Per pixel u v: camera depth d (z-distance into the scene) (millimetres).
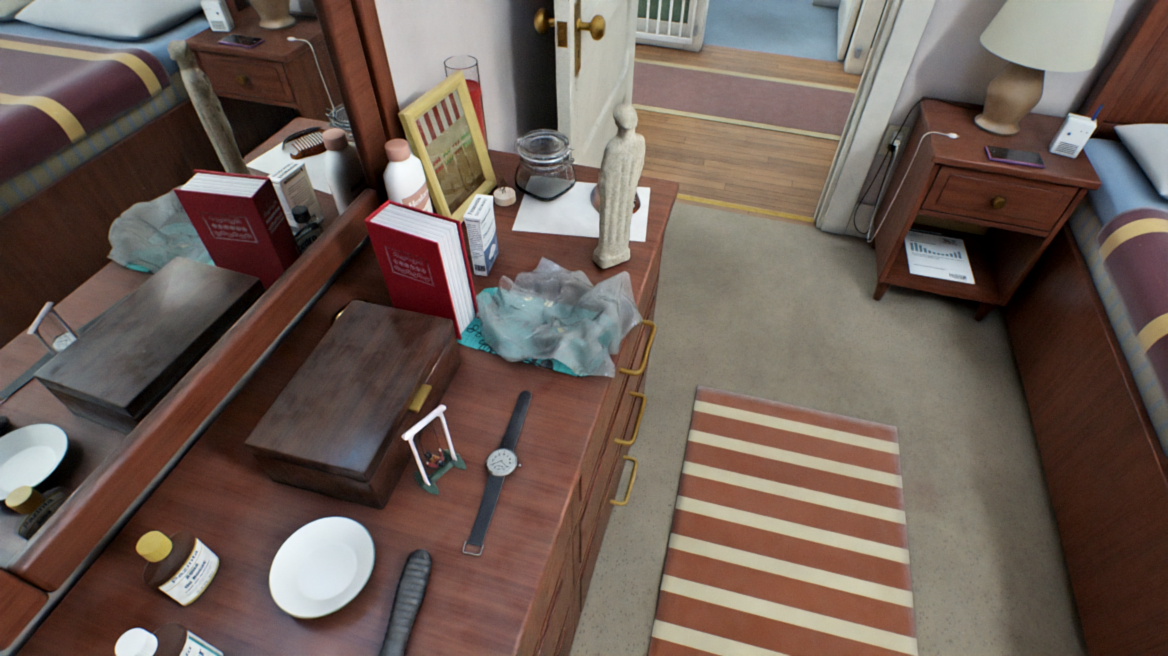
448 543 673
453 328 801
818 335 2029
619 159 860
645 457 1693
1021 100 1684
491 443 763
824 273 2248
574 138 1534
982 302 2041
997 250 2096
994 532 1555
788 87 3307
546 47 1722
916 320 2087
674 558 1490
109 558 651
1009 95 1690
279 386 818
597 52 1649
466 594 635
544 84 1773
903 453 1716
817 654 1343
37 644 590
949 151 1712
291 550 644
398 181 884
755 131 2971
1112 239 1555
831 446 1721
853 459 1693
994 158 1675
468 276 848
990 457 1711
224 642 597
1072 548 1450
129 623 606
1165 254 1416
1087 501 1435
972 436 1760
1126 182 1645
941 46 1857
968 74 1891
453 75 995
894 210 2047
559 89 1416
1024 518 1583
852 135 2134
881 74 1949
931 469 1682
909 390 1874
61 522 550
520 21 1505
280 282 778
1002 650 1359
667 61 3520
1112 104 1763
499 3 1368
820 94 3257
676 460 1688
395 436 695
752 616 1398
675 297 2143
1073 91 1839
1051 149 1715
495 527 687
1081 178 1631
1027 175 1661
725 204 2532
